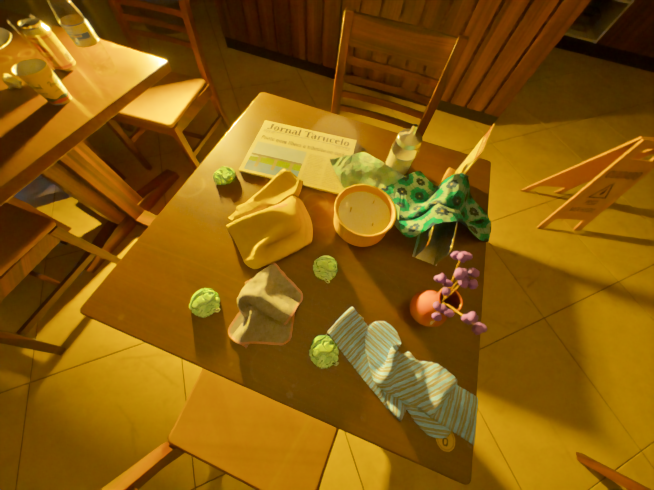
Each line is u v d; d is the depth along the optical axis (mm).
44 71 646
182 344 451
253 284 491
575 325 1274
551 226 1557
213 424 629
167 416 993
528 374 1153
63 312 1143
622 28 2362
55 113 698
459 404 433
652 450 1048
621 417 1096
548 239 1510
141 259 520
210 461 596
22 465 899
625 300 1357
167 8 1083
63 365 1048
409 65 1806
